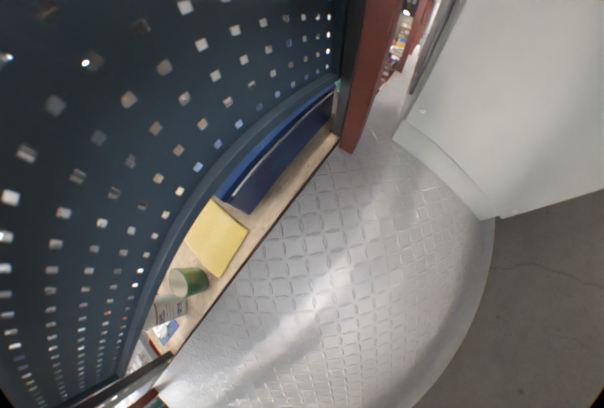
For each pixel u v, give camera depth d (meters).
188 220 0.149
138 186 0.080
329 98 0.373
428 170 0.336
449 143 0.214
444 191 0.309
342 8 0.097
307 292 0.255
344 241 0.289
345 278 0.261
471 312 0.145
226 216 0.349
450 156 0.233
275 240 0.297
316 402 0.109
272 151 0.301
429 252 0.257
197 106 0.101
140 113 0.053
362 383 0.130
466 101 0.115
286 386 0.142
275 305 0.246
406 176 0.332
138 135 0.061
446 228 0.271
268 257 0.284
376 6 0.055
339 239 0.291
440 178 0.324
